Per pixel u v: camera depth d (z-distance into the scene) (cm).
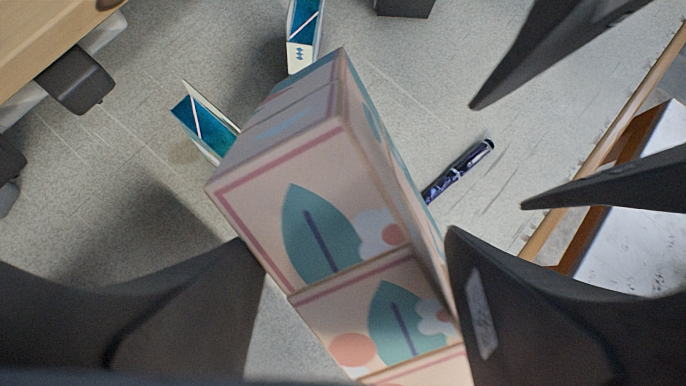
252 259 12.9
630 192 10.6
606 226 44.9
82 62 20.3
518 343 8.7
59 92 19.8
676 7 52.4
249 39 46.0
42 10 17.9
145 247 40.1
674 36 51.6
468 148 45.4
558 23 10.7
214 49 45.3
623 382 5.6
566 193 12.8
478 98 15.0
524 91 47.6
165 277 8.8
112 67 43.8
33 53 18.1
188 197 41.5
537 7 11.1
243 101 44.3
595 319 6.1
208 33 45.7
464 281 12.5
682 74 160.2
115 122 42.5
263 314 39.7
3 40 17.4
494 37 48.9
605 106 48.1
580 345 6.4
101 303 5.8
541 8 11.0
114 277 39.2
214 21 46.1
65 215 40.1
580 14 10.7
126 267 39.5
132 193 41.1
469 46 48.3
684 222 45.8
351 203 11.5
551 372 7.3
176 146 42.6
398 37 47.7
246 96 44.4
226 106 44.0
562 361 7.0
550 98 47.7
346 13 47.8
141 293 6.9
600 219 46.0
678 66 160.9
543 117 47.1
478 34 48.8
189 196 41.5
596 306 6.1
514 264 9.7
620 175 10.9
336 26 47.3
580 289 7.7
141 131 42.6
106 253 39.6
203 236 40.8
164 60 44.5
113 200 40.8
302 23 33.5
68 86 19.9
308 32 33.4
